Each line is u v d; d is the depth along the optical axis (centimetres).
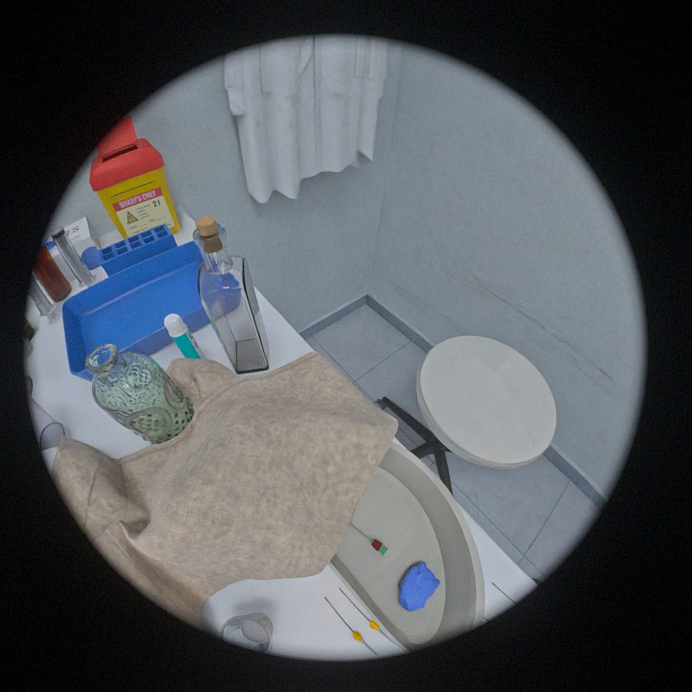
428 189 87.9
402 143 85.8
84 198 46.2
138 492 23.2
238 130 56.1
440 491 21.9
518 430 54.5
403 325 133.9
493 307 91.2
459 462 100.0
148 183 42.5
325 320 134.5
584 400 78.4
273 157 63.4
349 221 102.5
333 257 109.9
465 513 24.5
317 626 18.9
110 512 18.3
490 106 59.2
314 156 68.5
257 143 56.5
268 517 18.2
